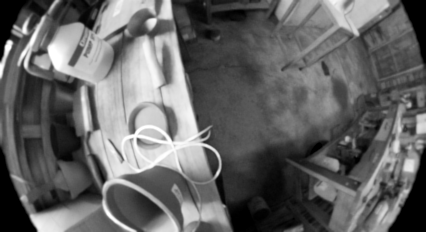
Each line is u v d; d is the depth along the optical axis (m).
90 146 0.235
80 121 0.224
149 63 0.219
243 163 1.052
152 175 0.163
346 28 0.324
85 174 0.198
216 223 0.214
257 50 1.168
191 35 1.071
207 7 0.929
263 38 1.186
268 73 1.140
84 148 0.233
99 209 0.144
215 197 0.224
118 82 0.253
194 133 0.239
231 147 1.070
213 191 0.225
